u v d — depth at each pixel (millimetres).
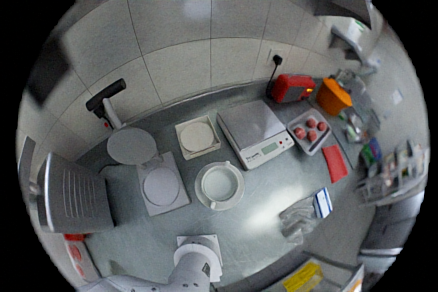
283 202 348
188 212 323
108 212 243
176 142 426
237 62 365
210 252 214
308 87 459
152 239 264
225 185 355
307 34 285
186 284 82
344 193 1162
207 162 400
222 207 321
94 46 87
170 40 205
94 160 335
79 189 155
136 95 292
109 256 172
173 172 337
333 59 493
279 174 393
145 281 66
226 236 295
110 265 147
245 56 350
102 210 219
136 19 106
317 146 411
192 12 155
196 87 395
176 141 428
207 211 329
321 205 301
